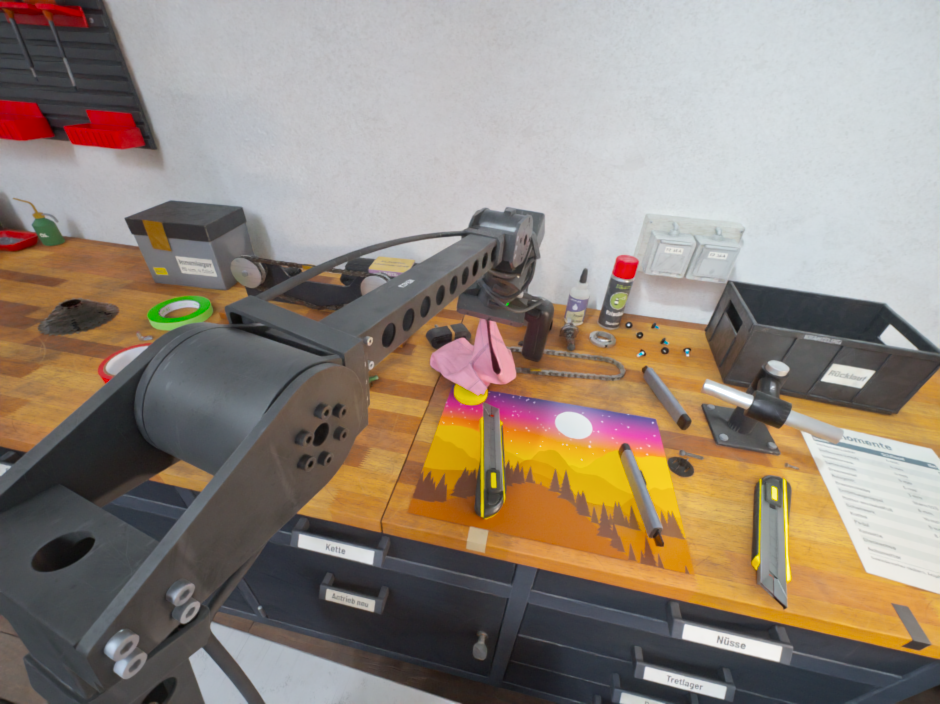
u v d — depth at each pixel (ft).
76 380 2.423
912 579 1.684
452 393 2.478
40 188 3.968
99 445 0.563
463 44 2.632
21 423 2.137
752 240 2.953
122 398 0.575
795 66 2.370
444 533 1.753
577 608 2.093
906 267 2.848
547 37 2.524
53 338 2.747
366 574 2.377
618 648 2.272
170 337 0.625
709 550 1.747
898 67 2.285
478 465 2.049
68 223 4.148
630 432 2.283
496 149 2.952
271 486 0.550
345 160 3.217
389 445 2.133
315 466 0.635
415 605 2.493
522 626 2.358
